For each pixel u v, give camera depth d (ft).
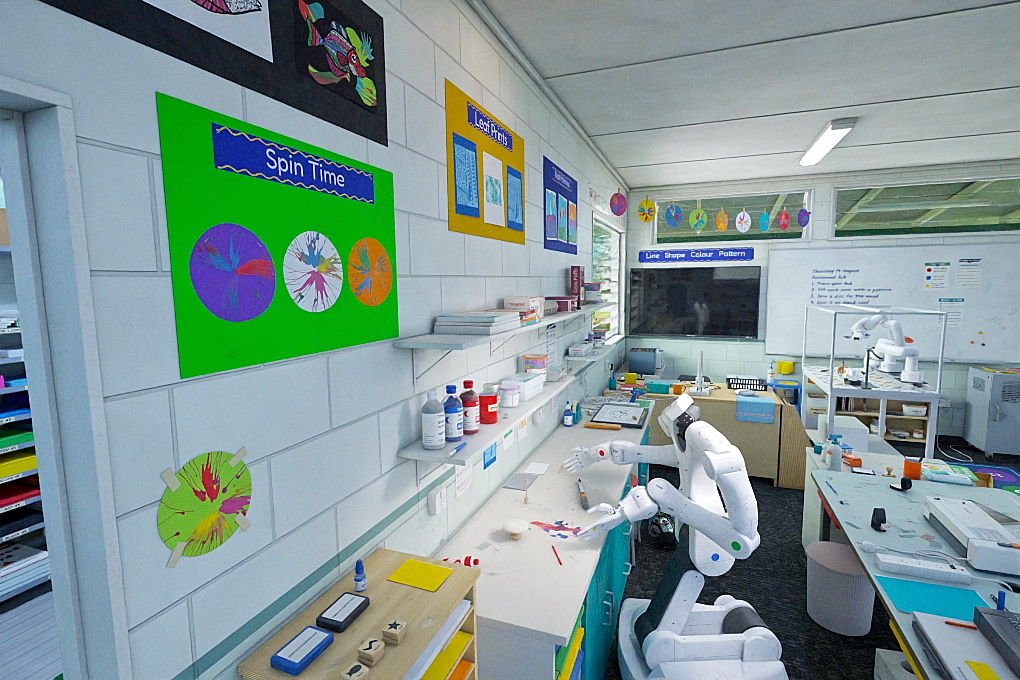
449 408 5.331
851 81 9.333
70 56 2.395
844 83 9.426
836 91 9.827
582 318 13.066
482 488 7.212
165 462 2.882
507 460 8.141
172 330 2.898
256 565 3.505
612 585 7.524
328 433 4.154
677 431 6.244
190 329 2.993
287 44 3.622
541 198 9.448
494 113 7.227
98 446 2.533
